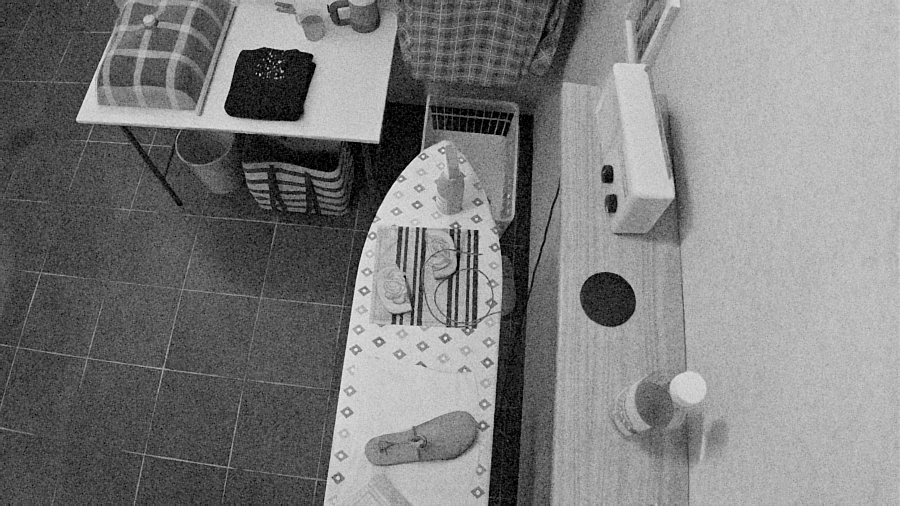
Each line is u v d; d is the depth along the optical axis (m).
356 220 2.572
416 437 1.290
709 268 0.734
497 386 2.313
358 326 1.467
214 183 2.509
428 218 1.580
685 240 0.822
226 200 2.601
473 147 2.714
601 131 0.879
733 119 0.695
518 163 2.691
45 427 2.211
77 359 2.320
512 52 1.842
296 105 1.849
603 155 0.869
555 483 0.714
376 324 1.470
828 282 0.481
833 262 0.476
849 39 0.465
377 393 1.406
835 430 0.446
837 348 0.459
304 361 2.339
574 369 0.768
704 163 0.776
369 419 1.382
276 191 2.408
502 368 2.340
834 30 0.488
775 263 0.575
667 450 0.729
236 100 1.855
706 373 0.710
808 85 0.531
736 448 0.610
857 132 0.453
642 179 0.744
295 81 1.890
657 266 0.824
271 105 1.851
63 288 2.434
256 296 2.437
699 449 0.702
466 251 1.545
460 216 1.584
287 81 1.887
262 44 2.000
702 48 0.803
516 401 2.292
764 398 0.567
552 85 2.207
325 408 2.271
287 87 1.877
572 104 0.925
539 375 1.917
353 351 1.444
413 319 1.475
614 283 0.807
